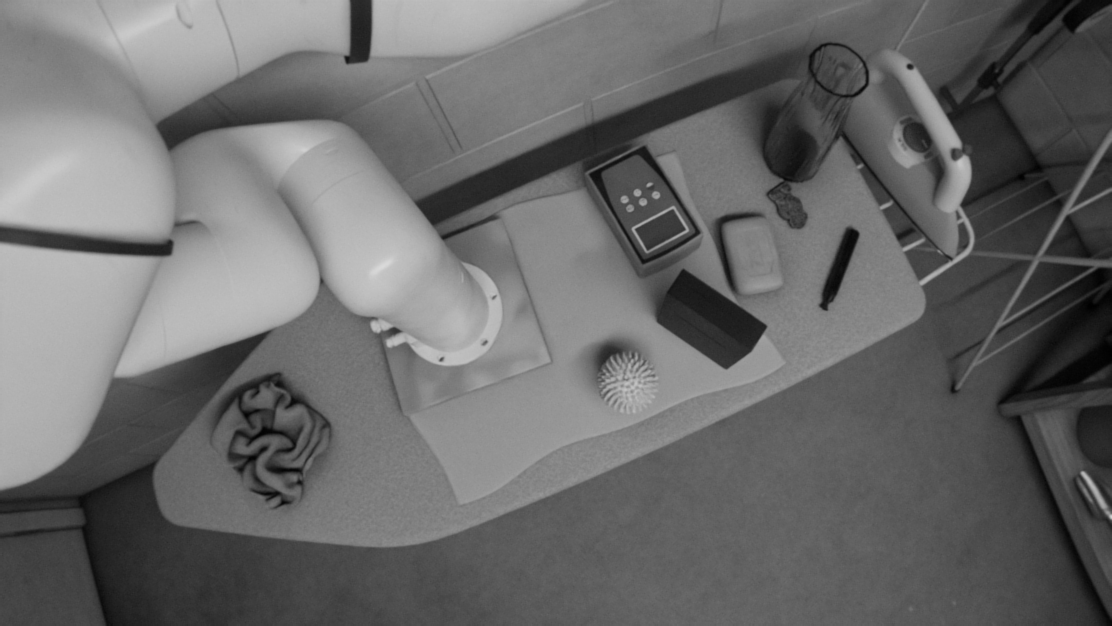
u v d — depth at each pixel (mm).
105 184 171
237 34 227
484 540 1557
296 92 630
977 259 1570
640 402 686
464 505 723
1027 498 1412
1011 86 1582
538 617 1500
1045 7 989
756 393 716
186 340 347
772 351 723
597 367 742
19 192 153
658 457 1558
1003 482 1431
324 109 678
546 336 757
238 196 388
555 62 777
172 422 1433
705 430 1560
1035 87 1491
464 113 805
